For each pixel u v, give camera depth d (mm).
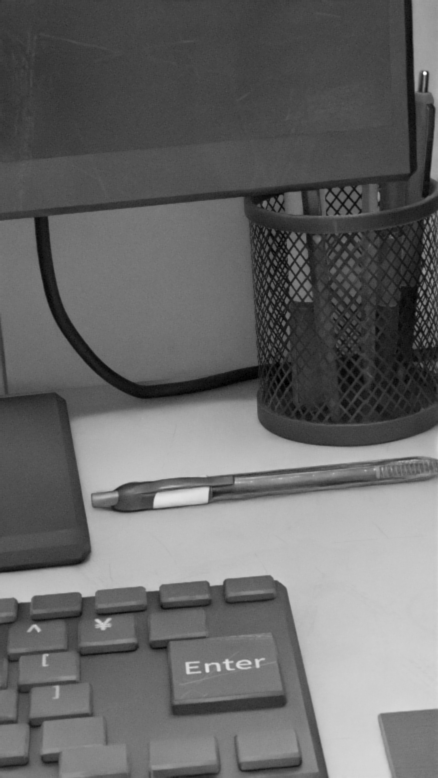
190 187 737
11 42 711
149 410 865
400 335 797
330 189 852
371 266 846
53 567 715
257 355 833
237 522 742
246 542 724
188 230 888
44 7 708
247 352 910
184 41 719
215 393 880
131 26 714
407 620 656
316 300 790
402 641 642
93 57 716
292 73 728
